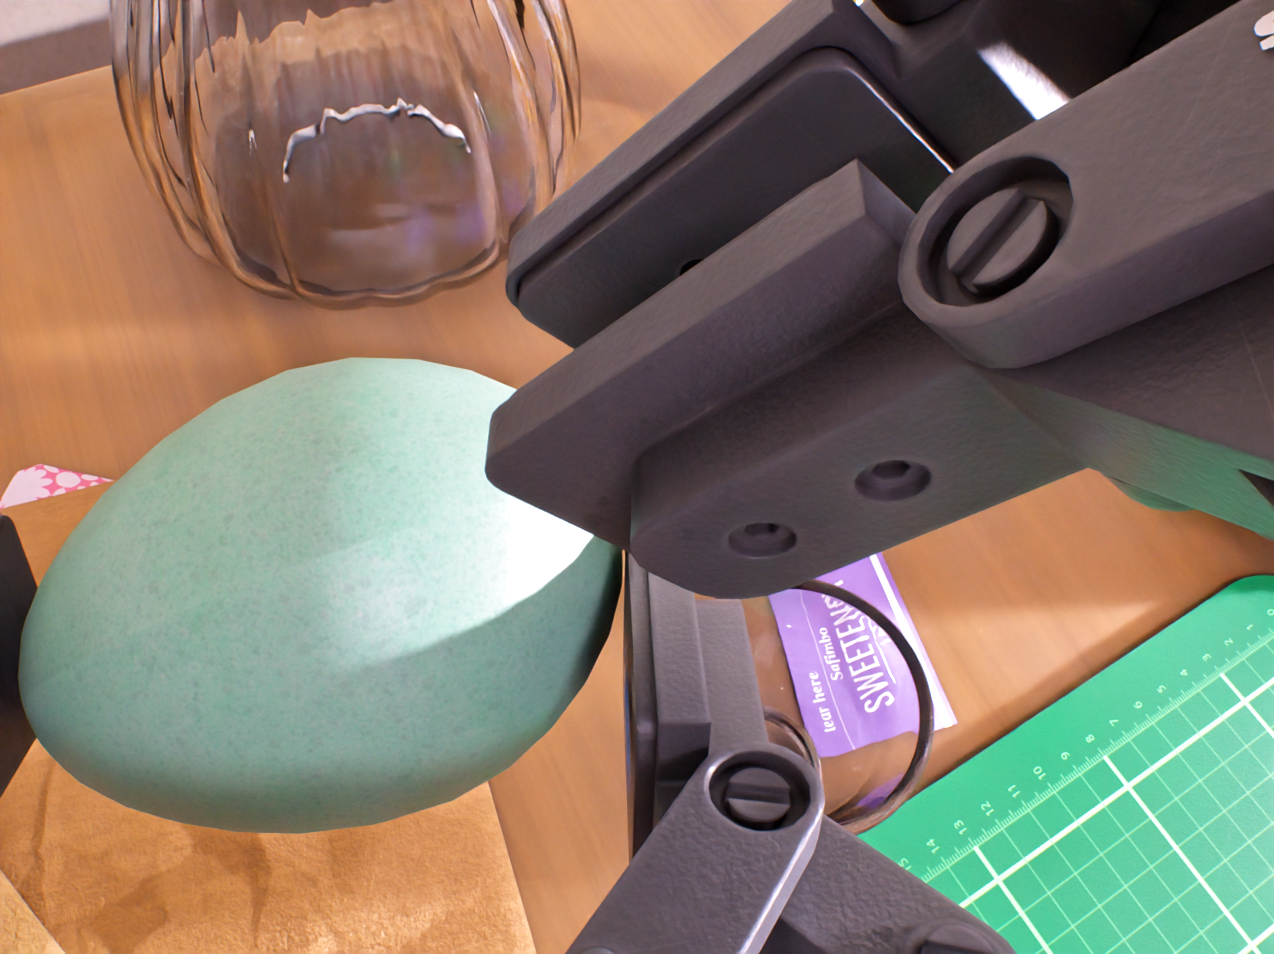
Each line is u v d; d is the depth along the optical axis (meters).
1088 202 0.052
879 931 0.088
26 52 0.469
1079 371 0.055
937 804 0.291
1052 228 0.055
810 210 0.065
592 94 0.429
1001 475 0.072
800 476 0.072
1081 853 0.287
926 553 0.334
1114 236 0.050
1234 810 0.294
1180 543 0.340
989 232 0.058
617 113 0.425
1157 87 0.052
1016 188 0.057
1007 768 0.297
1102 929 0.277
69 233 0.381
